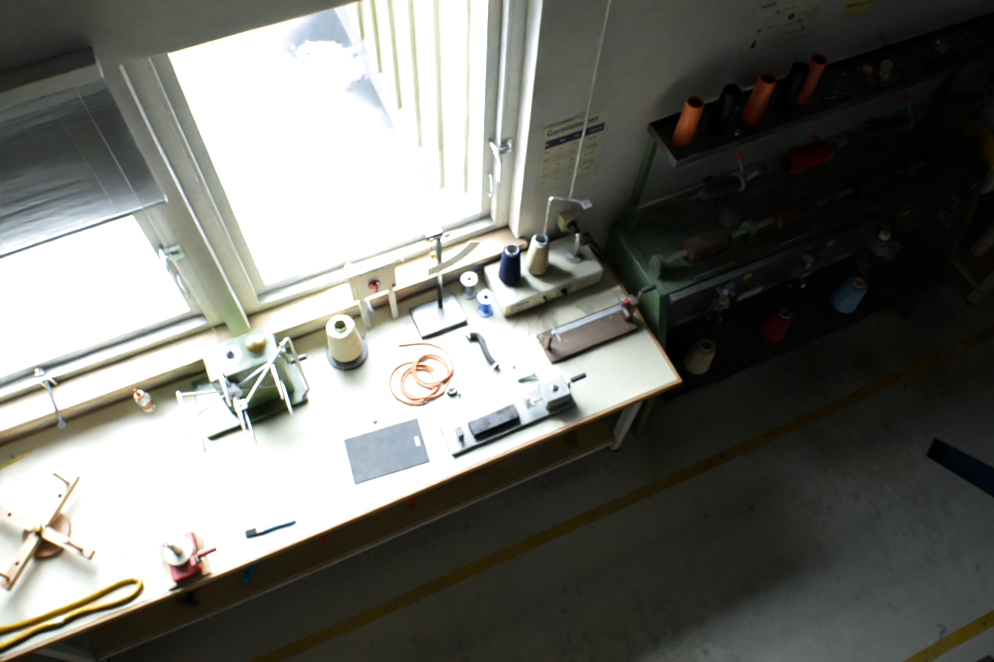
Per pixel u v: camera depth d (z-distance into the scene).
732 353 3.280
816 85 2.653
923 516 3.362
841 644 3.095
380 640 3.084
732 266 2.860
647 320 2.950
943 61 2.733
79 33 1.495
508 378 2.678
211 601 2.986
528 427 2.589
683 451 3.499
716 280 2.828
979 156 3.151
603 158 2.631
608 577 3.220
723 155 2.957
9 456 2.508
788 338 3.321
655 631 3.117
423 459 2.525
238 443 2.546
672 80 2.429
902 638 3.106
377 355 2.715
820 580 3.223
